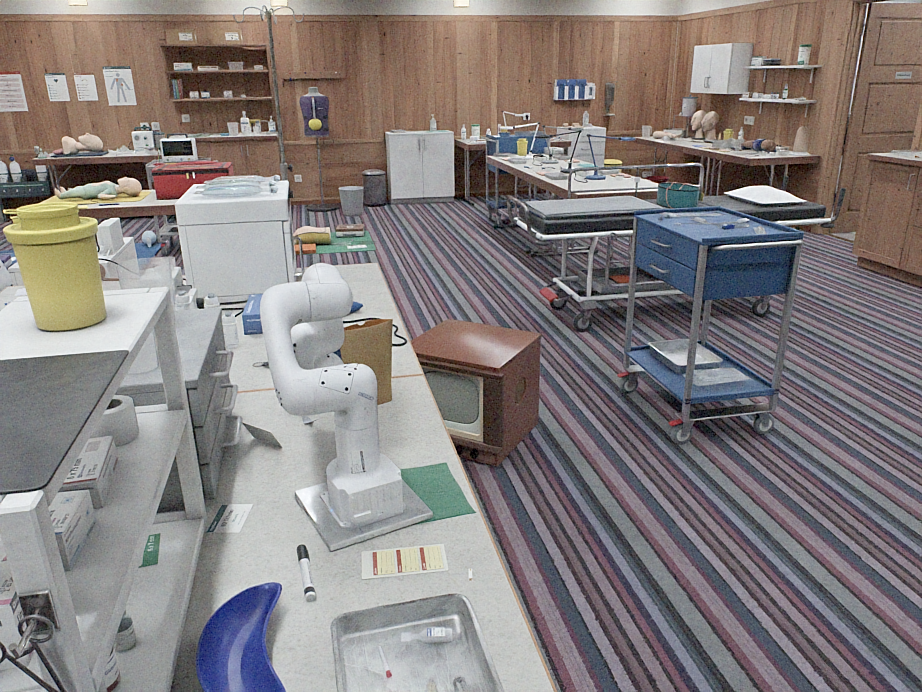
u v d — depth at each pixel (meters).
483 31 8.793
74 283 0.958
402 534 1.295
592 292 5.230
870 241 5.644
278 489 1.442
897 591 2.212
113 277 3.079
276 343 1.259
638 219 3.287
